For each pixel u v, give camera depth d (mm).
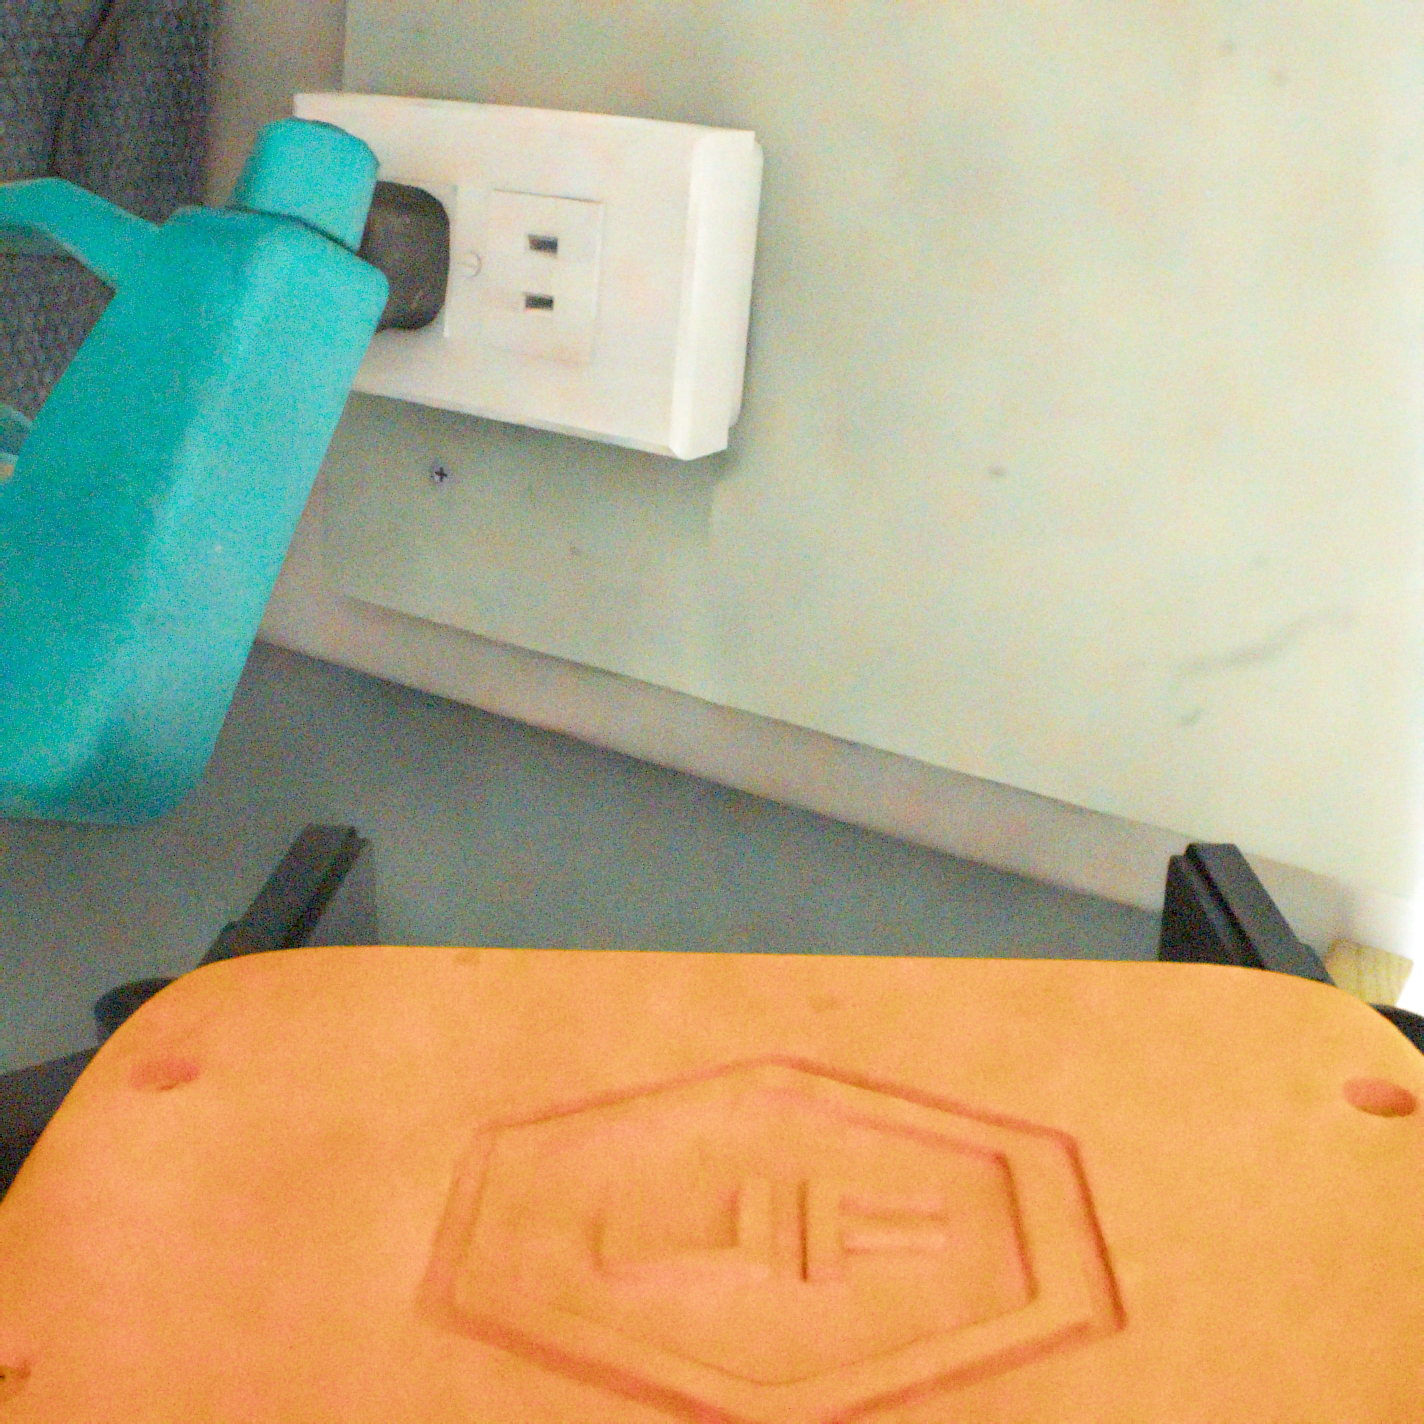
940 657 407
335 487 484
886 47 375
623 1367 88
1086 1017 129
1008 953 389
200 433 199
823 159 389
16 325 452
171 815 417
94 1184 107
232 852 403
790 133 391
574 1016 129
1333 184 336
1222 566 369
